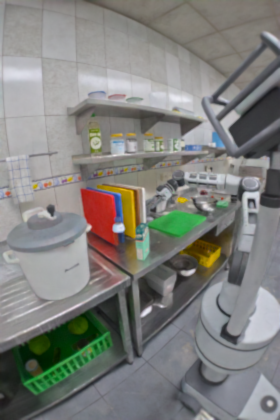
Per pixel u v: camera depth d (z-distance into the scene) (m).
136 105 1.090
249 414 0.508
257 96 0.271
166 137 1.791
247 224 0.634
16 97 0.862
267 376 0.802
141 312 1.239
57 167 1.151
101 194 1.015
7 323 0.531
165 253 0.960
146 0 0.932
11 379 0.757
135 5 0.991
